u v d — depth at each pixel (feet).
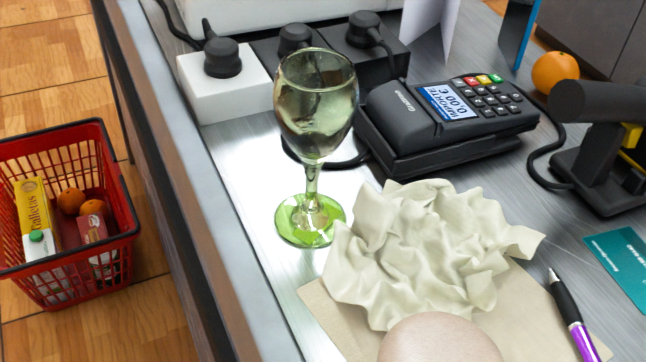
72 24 7.494
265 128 2.087
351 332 1.517
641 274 1.687
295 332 1.514
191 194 1.844
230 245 1.661
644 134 1.803
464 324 1.239
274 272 1.645
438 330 1.226
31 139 4.861
